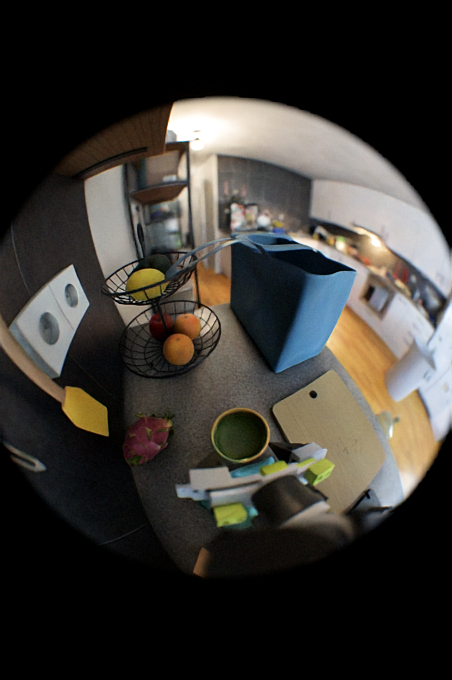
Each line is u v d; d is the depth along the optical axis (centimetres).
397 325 126.7
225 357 40.6
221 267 286.4
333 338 167.1
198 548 7.4
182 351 32.9
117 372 33.5
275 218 233.6
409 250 69.3
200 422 28.9
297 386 33.9
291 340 27.5
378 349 150.0
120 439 22.6
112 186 28.7
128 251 63.0
